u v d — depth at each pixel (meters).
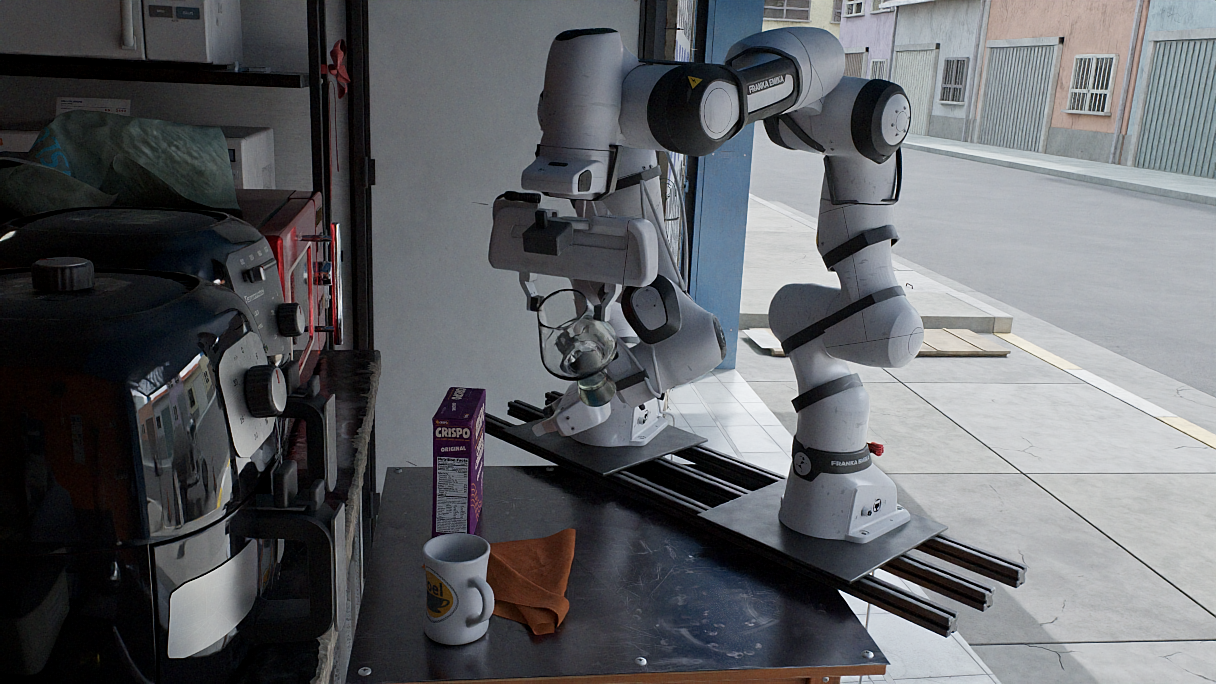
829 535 1.607
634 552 1.614
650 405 2.051
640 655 1.330
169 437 0.707
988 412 4.830
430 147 2.735
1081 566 3.307
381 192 2.744
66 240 0.965
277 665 0.868
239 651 0.812
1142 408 4.981
